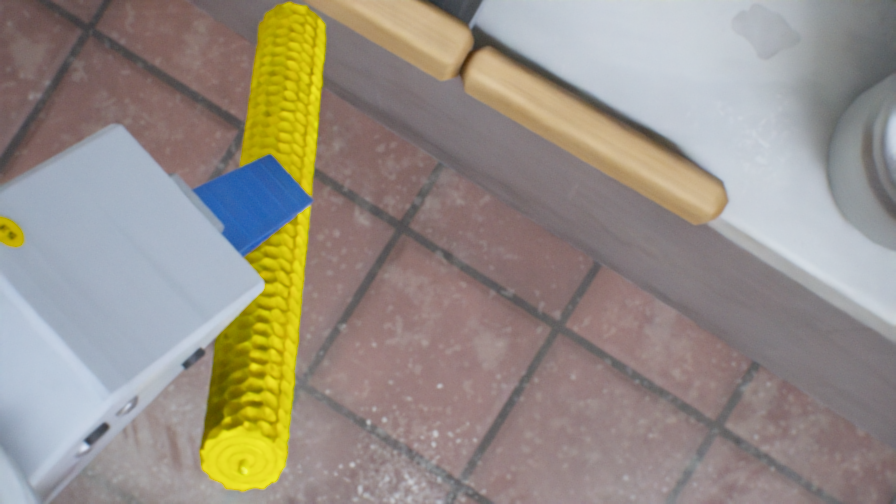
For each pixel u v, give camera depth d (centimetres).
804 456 181.9
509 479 181.7
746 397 182.1
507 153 134.9
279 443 53.7
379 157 183.1
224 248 48.2
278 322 57.1
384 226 182.8
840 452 181.9
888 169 82.0
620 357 182.3
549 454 181.8
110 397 43.1
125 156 48.0
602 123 88.6
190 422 181.8
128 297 45.2
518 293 182.5
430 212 182.9
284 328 57.0
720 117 91.9
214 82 183.4
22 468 44.5
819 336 127.9
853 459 181.9
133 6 183.8
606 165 89.2
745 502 181.6
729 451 181.9
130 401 45.6
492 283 182.6
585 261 182.7
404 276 182.6
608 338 182.3
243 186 57.7
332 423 181.9
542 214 156.9
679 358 182.3
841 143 88.4
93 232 45.7
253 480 54.2
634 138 88.8
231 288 47.5
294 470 181.6
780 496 181.7
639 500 181.6
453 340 182.3
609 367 182.2
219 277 47.5
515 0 92.2
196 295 46.6
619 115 91.9
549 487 181.6
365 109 162.3
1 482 41.9
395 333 182.3
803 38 92.1
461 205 182.9
